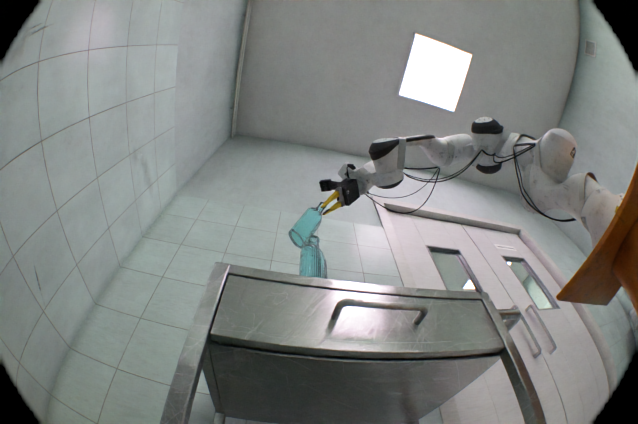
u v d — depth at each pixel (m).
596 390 0.643
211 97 1.659
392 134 2.475
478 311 0.416
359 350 0.325
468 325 0.386
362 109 2.352
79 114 0.552
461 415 0.692
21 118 0.335
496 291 1.289
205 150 1.790
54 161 0.494
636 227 0.264
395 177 0.938
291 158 2.180
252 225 1.318
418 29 1.947
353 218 1.575
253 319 0.336
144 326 0.735
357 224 1.513
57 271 0.542
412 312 0.396
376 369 0.346
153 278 0.907
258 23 1.935
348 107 2.344
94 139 0.649
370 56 2.096
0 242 0.314
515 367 0.316
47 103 0.413
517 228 1.937
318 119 2.404
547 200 0.562
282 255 1.179
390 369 0.348
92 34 0.480
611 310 1.158
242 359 0.328
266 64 2.130
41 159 0.442
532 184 0.606
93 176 0.680
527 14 1.715
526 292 1.317
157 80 0.932
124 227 0.914
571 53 1.831
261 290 0.382
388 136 2.486
